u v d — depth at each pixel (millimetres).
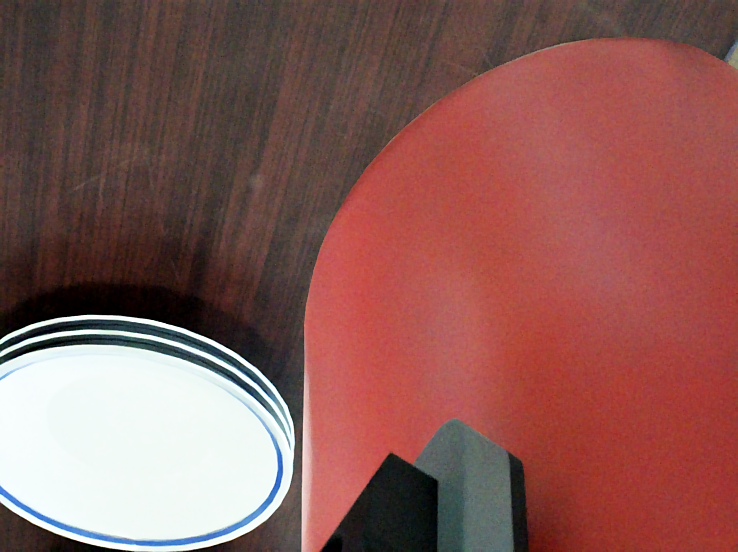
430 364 152
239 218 525
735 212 150
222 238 534
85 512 634
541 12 448
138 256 543
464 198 165
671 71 175
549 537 127
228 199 518
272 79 474
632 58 177
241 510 623
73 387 578
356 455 157
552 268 149
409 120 485
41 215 528
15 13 457
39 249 543
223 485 618
